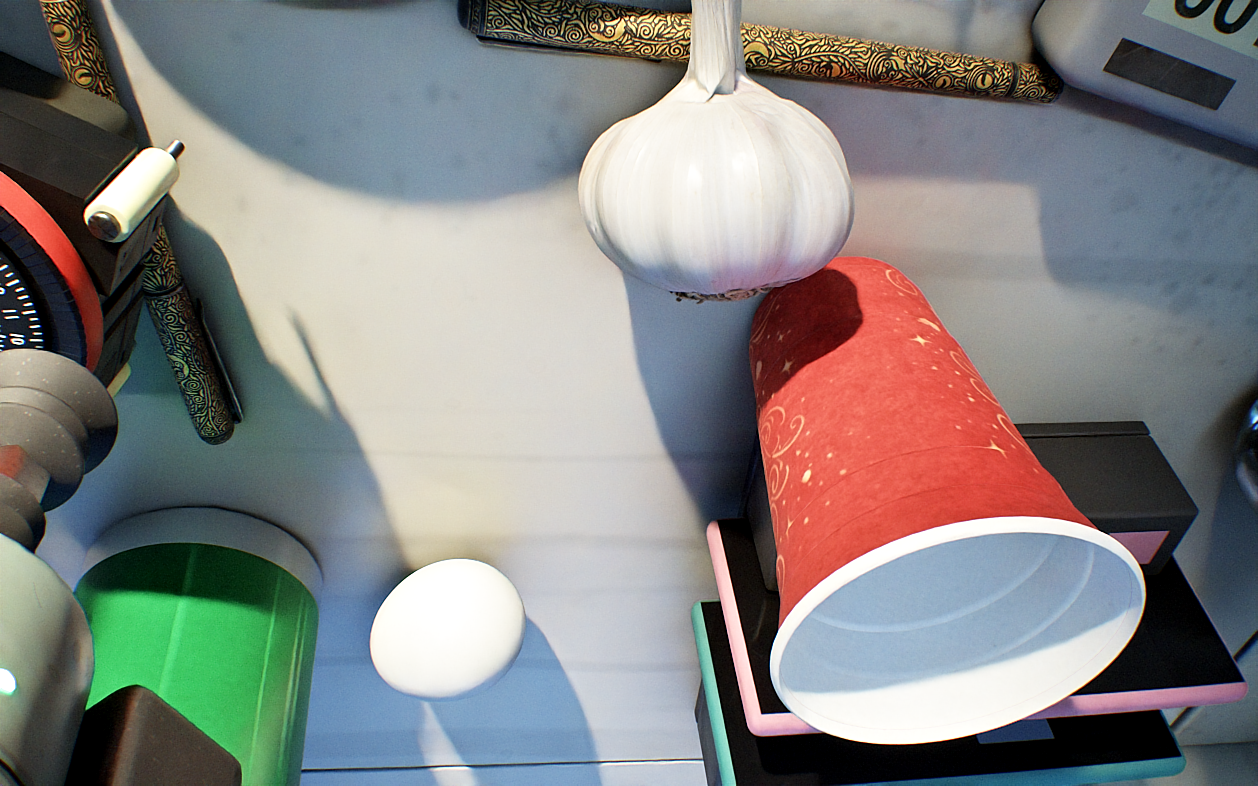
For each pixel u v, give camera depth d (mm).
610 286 290
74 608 126
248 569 317
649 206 221
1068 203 290
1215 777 519
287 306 281
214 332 284
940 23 250
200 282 273
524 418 320
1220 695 319
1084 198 289
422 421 315
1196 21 236
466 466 331
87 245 207
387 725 424
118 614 296
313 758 434
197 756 137
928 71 248
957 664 263
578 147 260
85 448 170
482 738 440
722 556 339
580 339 301
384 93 245
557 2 227
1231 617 448
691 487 350
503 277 283
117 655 286
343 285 279
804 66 242
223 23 229
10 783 102
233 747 279
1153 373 340
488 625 330
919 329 264
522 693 421
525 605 383
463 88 246
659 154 221
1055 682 250
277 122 246
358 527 343
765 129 220
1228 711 507
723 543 342
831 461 236
